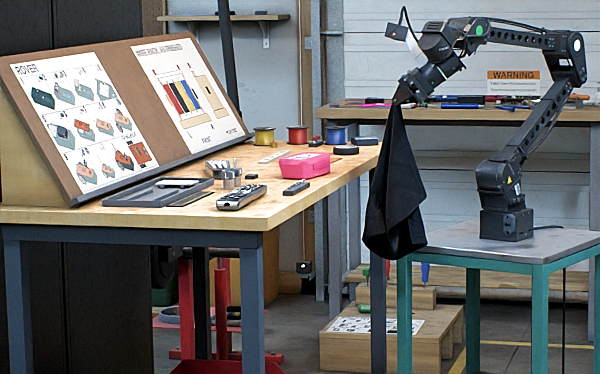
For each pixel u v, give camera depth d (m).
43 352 3.375
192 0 6.008
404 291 3.432
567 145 5.621
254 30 5.956
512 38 3.435
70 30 3.474
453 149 5.744
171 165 3.380
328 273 6.015
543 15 5.568
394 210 3.249
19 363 2.991
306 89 5.922
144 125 3.392
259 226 2.772
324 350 4.893
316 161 3.274
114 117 3.266
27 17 3.255
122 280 3.820
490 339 5.269
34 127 2.907
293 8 5.898
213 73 3.980
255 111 6.007
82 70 3.242
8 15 3.167
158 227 2.829
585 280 5.369
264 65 5.967
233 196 2.870
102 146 3.136
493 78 5.654
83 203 2.973
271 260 5.884
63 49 3.212
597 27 5.524
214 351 5.060
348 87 5.819
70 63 3.206
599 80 5.552
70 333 3.516
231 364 3.747
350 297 5.755
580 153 5.610
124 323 3.840
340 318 5.072
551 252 3.269
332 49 5.809
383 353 3.936
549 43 3.494
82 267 3.574
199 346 4.077
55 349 3.437
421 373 4.814
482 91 5.678
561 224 5.672
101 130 3.172
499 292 5.781
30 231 2.939
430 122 5.572
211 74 3.962
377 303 3.919
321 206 5.869
